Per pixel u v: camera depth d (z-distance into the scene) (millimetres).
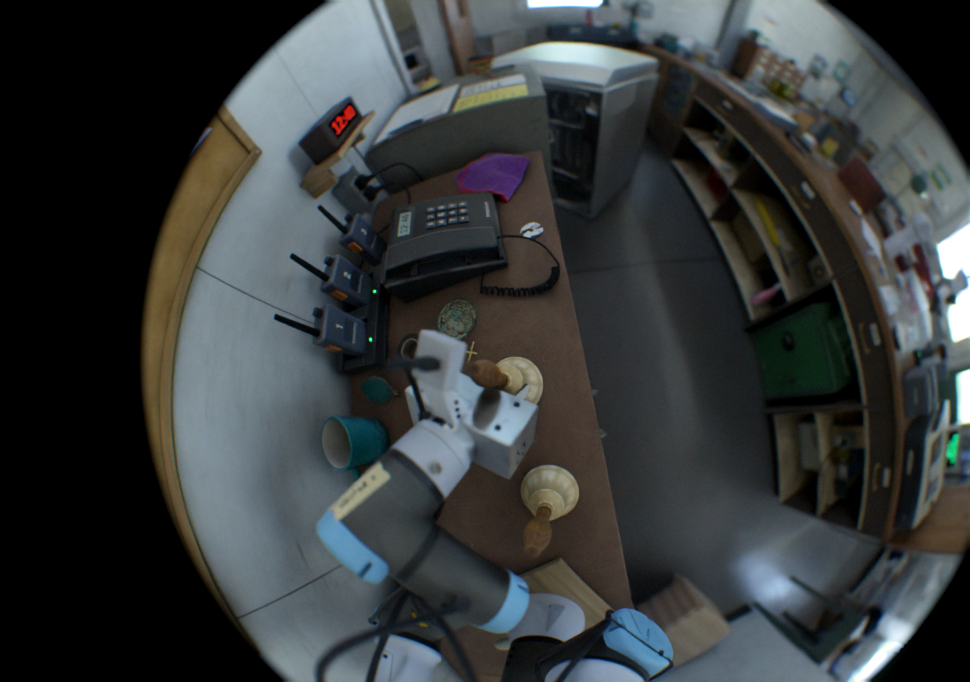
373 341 318
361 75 170
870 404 491
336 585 142
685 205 1509
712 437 1203
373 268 343
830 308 785
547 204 415
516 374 297
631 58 570
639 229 1444
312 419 240
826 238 586
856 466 677
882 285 412
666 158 1629
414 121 315
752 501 1121
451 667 211
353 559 75
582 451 334
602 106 662
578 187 1232
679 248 1425
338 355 328
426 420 187
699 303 1352
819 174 509
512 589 131
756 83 555
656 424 1216
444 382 157
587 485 324
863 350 522
